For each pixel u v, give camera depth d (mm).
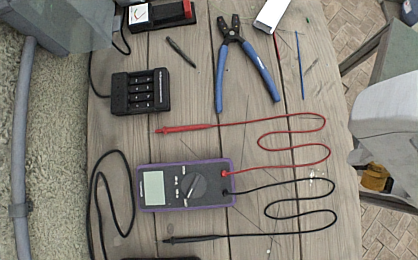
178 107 406
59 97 339
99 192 382
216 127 399
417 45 470
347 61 726
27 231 213
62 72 348
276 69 416
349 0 1455
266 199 380
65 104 355
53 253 276
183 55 414
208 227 373
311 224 371
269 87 397
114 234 371
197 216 376
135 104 395
